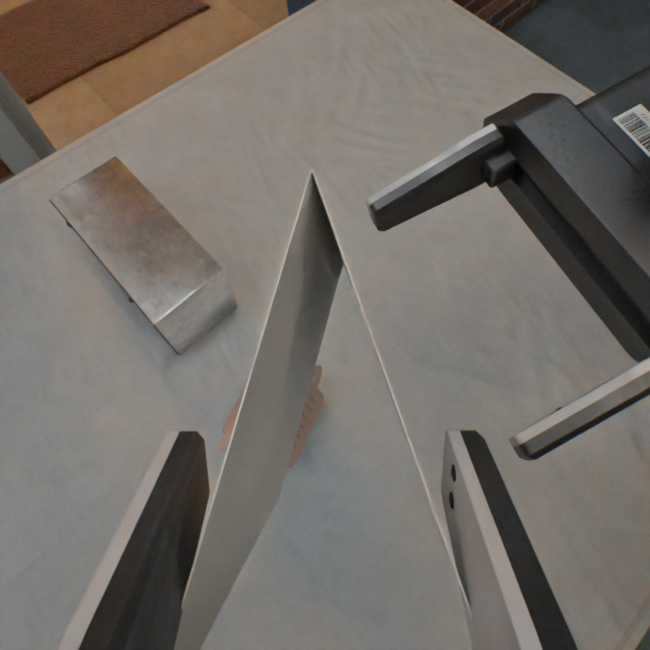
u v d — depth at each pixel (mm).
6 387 519
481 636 98
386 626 429
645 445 501
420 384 527
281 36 774
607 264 191
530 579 88
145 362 533
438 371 533
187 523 112
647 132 193
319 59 752
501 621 86
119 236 496
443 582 445
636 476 488
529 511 472
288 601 437
